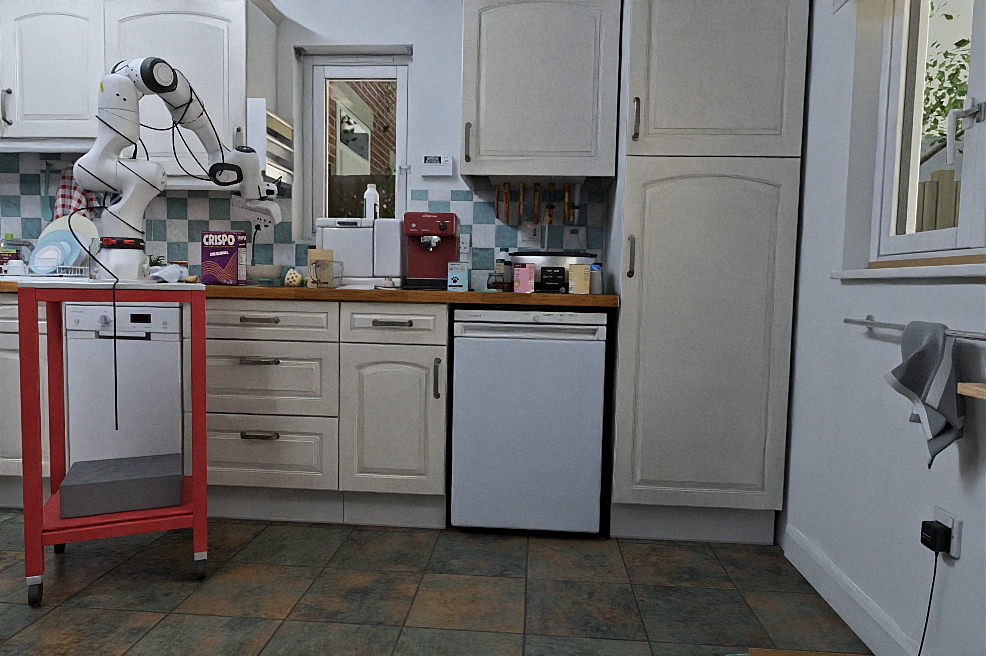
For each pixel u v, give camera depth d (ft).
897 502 5.288
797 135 7.248
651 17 7.296
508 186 9.135
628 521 7.903
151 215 9.848
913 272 4.952
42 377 8.076
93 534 6.102
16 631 5.547
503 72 8.073
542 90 8.054
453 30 9.368
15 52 8.780
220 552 7.234
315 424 7.865
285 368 7.846
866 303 5.873
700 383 7.505
